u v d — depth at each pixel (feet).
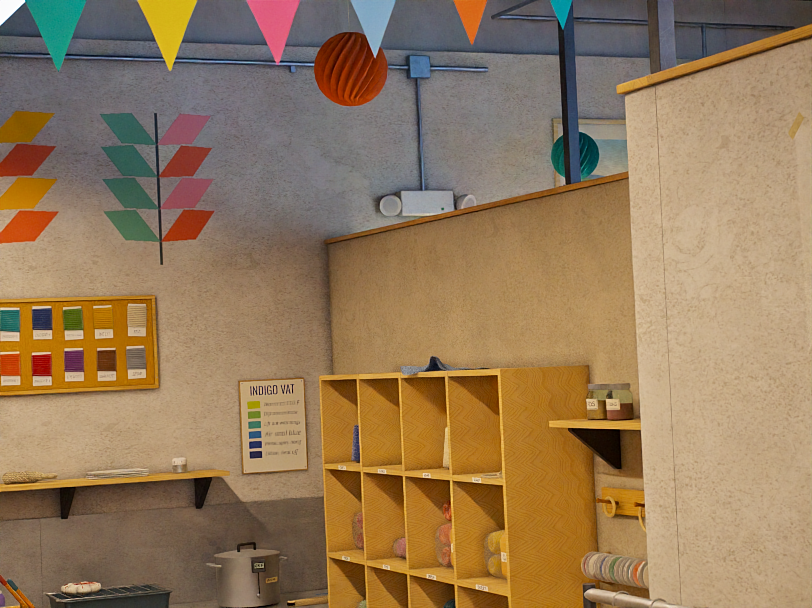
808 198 10.373
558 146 24.962
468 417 19.684
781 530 10.702
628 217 18.054
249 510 24.983
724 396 11.209
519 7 26.135
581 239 18.938
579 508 18.729
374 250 24.081
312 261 25.571
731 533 11.182
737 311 11.055
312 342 25.510
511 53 27.382
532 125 27.133
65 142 24.204
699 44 28.780
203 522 24.704
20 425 23.770
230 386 24.980
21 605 17.728
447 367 20.693
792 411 10.569
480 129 26.771
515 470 18.447
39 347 23.877
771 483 10.781
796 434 10.539
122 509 24.272
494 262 20.818
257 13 10.945
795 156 10.476
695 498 11.543
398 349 23.434
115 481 23.578
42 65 24.129
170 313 24.680
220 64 25.155
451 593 20.908
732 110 11.047
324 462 23.092
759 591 10.926
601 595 11.027
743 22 29.146
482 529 19.686
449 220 21.903
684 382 11.623
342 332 25.218
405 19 26.683
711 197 11.281
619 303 18.260
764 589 10.878
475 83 26.775
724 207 11.153
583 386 18.821
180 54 24.924
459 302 21.707
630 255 18.038
